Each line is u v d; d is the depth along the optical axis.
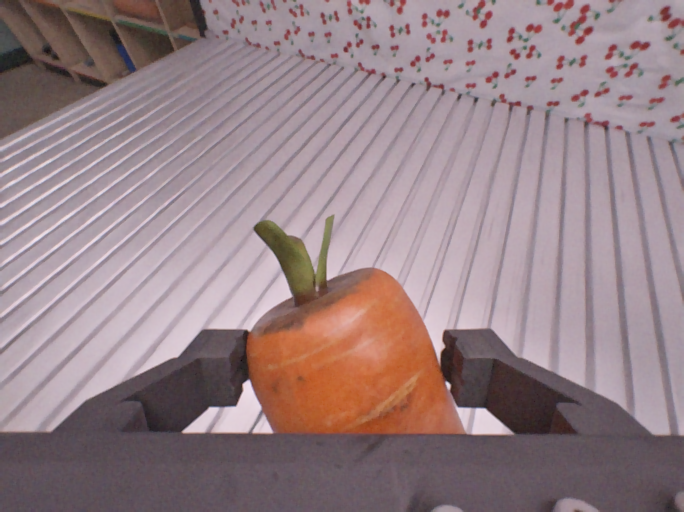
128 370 0.306
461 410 0.287
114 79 1.948
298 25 0.696
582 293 0.363
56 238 0.404
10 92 2.031
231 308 0.347
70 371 0.304
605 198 0.462
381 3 0.593
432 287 0.380
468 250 0.401
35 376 0.301
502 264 0.388
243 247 0.399
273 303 0.351
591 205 0.453
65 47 1.987
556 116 0.600
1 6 1.932
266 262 0.385
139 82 0.664
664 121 0.538
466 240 0.410
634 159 0.521
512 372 0.074
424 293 0.362
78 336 0.325
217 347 0.084
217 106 0.608
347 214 0.449
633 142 0.550
